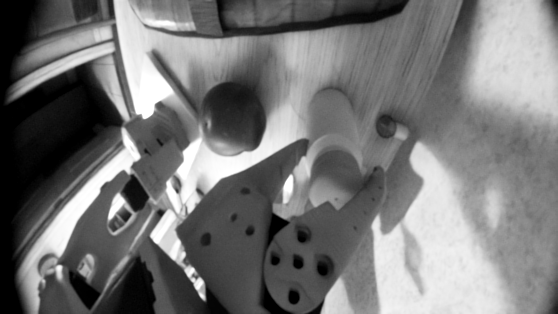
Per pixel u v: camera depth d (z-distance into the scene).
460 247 0.078
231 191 0.052
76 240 0.051
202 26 0.125
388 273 0.162
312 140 0.106
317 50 0.136
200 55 0.157
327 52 0.135
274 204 0.280
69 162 0.701
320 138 0.099
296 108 0.175
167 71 0.174
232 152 0.148
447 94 0.116
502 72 0.050
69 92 0.788
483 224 0.062
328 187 0.083
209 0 0.103
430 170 0.133
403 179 0.180
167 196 1.816
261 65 0.155
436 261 0.099
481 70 0.071
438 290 0.086
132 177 0.129
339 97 0.137
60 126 0.734
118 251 0.091
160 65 0.166
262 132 0.153
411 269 0.127
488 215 0.059
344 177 0.078
